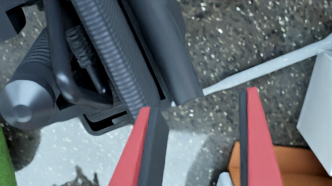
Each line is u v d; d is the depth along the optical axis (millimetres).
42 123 97
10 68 271
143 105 112
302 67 285
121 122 150
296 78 288
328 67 264
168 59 135
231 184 296
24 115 92
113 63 106
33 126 96
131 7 130
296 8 267
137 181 85
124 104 113
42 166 304
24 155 299
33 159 301
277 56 280
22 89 92
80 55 120
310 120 282
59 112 134
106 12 104
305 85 291
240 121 86
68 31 117
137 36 137
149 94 121
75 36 118
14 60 269
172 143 303
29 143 295
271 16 268
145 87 119
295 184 304
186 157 309
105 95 125
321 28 274
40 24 260
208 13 265
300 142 310
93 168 307
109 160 305
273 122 301
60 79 92
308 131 283
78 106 134
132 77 109
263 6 265
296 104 297
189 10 264
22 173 305
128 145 91
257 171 74
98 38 103
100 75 125
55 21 102
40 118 95
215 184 321
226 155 310
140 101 112
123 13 136
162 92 152
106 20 103
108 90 127
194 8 263
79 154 302
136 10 129
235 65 281
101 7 102
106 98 118
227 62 280
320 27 274
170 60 135
